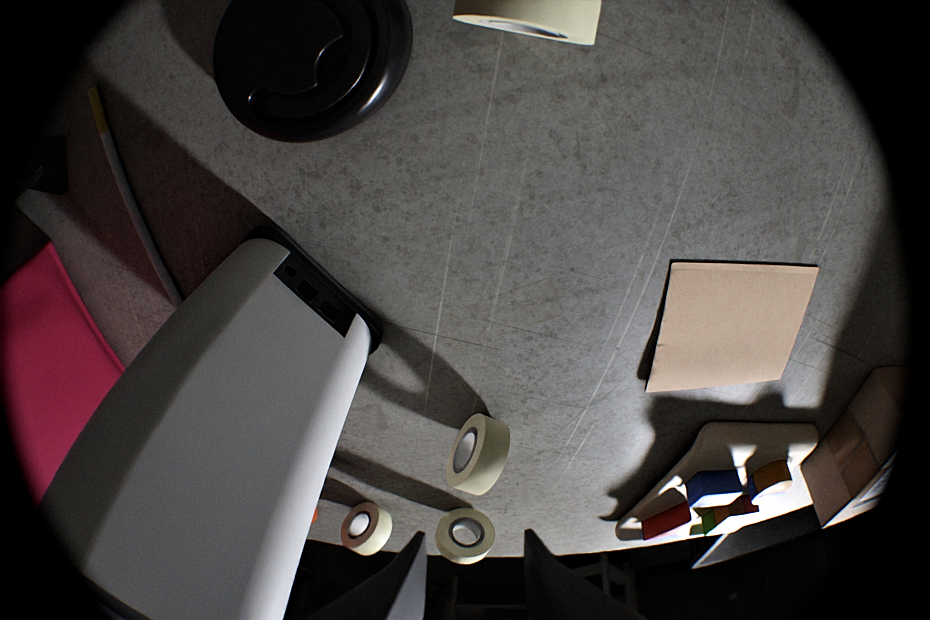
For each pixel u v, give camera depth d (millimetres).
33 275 212
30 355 201
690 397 270
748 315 222
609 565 1830
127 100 170
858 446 236
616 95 164
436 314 246
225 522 114
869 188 154
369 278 236
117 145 188
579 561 2235
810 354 236
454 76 168
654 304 228
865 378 245
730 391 264
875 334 216
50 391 217
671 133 170
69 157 190
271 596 111
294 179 203
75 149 187
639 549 2128
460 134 184
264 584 111
